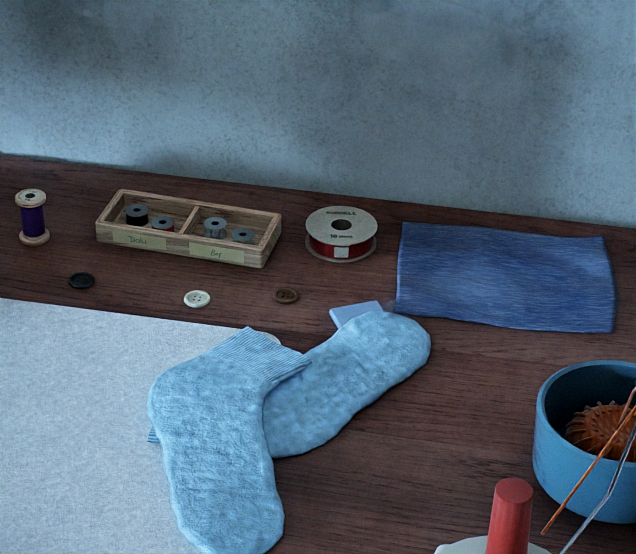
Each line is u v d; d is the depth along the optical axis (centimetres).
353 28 126.4
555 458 97.6
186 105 133.7
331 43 127.6
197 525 97.6
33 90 135.8
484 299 121.1
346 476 103.4
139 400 109.2
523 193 132.5
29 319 117.2
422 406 109.8
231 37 129.1
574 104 126.7
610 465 94.8
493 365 114.1
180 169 137.7
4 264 124.1
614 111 126.3
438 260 125.6
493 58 125.6
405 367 112.6
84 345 114.6
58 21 131.3
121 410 108.2
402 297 120.8
